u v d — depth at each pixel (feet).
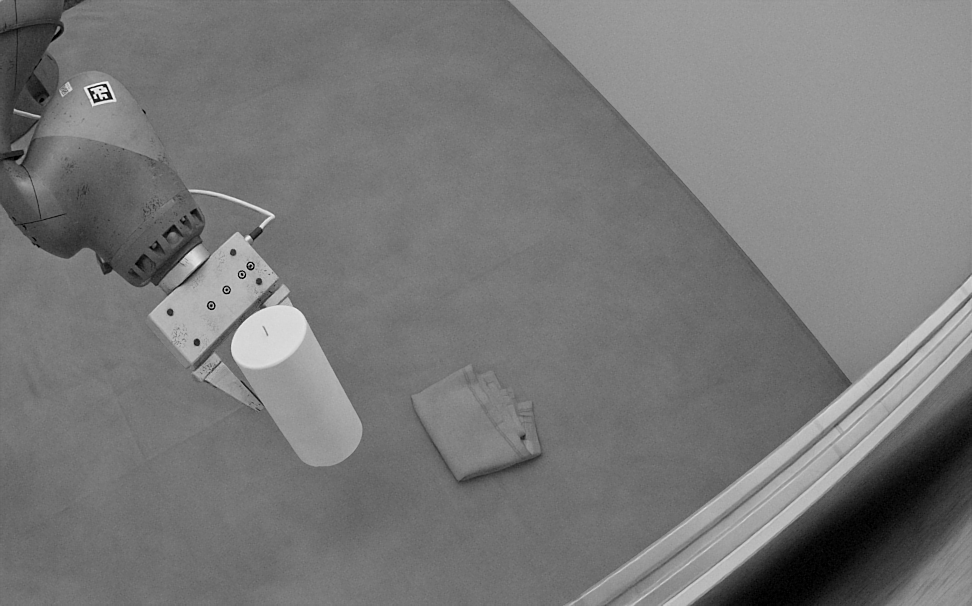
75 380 3.134
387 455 3.075
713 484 3.069
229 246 2.449
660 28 3.304
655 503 3.027
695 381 3.275
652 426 3.176
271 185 3.635
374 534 2.926
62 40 4.083
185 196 2.350
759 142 3.125
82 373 3.152
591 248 3.550
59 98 2.167
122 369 3.173
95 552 2.801
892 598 1.003
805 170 2.962
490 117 3.872
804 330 3.408
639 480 3.069
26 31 1.968
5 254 3.403
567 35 3.964
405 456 3.076
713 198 3.594
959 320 1.071
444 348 3.296
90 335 3.236
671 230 3.616
